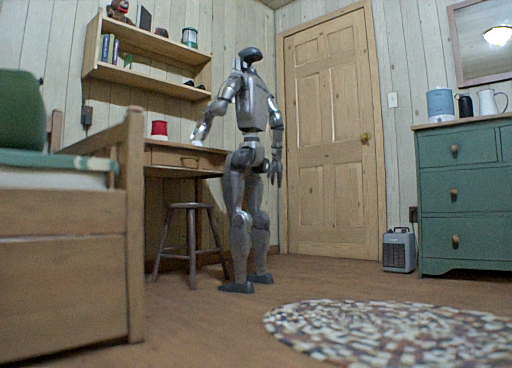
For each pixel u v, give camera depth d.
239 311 1.339
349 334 1.034
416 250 2.267
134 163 1.024
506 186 1.532
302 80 3.036
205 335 1.067
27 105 0.948
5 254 0.740
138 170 1.033
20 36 1.614
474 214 1.633
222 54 2.739
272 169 2.020
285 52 3.181
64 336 0.824
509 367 0.712
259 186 1.905
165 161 1.670
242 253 1.656
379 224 2.455
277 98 3.218
